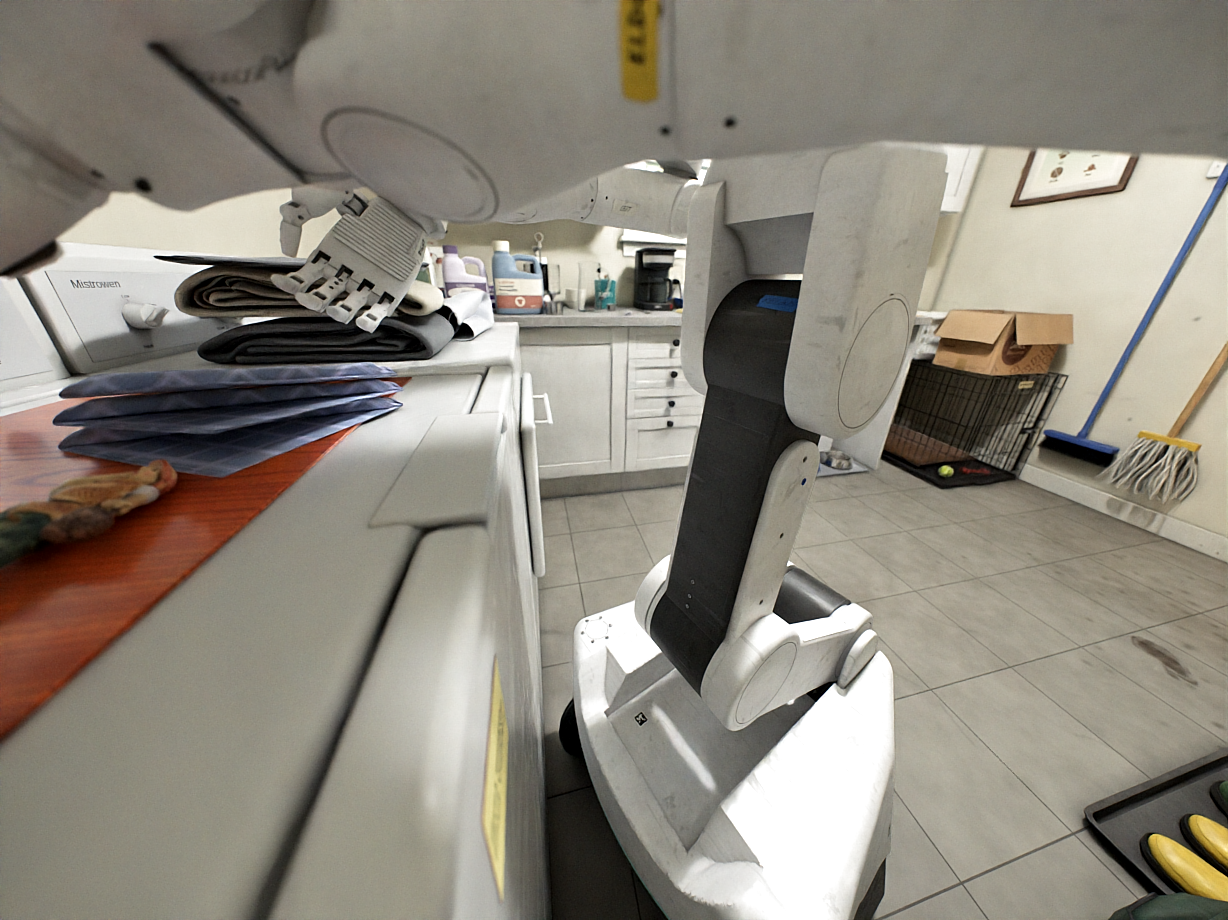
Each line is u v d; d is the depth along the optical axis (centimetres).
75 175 14.9
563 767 86.4
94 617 15.0
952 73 10.4
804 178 31.5
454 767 11.1
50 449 28.8
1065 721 97.9
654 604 56.3
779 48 10.5
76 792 10.2
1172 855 71.6
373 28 11.5
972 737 94.0
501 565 28.9
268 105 15.0
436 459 28.6
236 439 30.7
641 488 203.4
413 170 15.5
